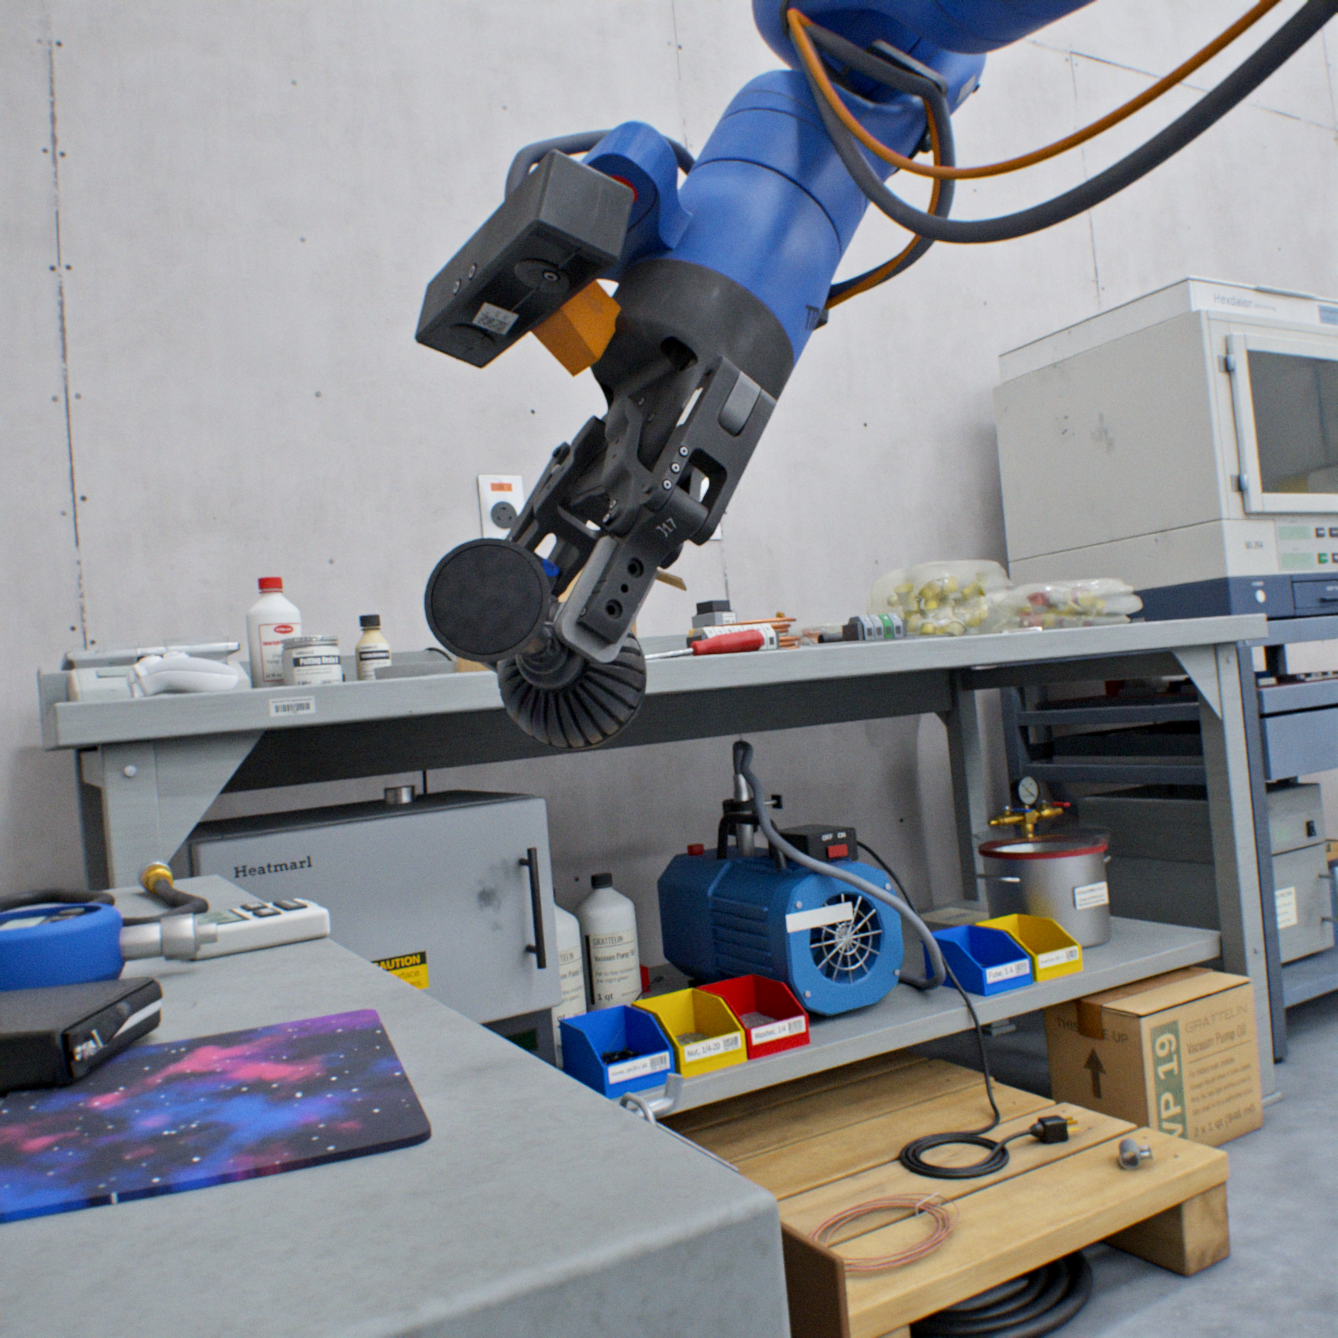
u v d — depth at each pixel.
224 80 2.079
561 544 0.495
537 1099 0.372
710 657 1.495
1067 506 2.591
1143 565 2.431
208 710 1.204
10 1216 0.304
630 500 0.389
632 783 2.387
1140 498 2.426
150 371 1.996
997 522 2.916
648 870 2.393
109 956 0.600
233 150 2.081
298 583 2.093
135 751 1.201
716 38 2.595
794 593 2.610
